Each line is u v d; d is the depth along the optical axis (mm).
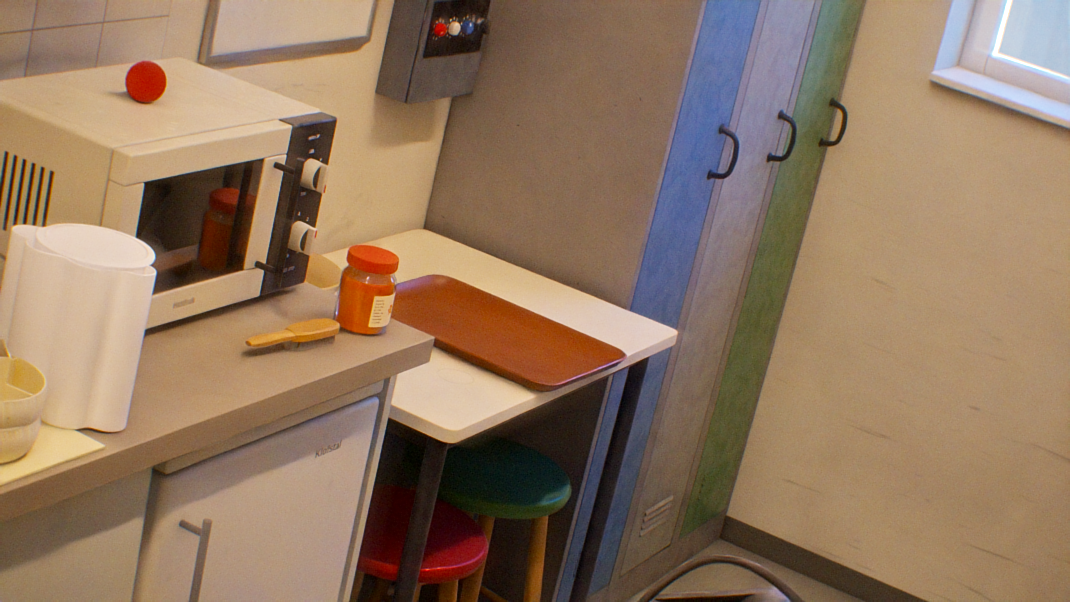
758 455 4650
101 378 2305
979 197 4292
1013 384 4326
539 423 3883
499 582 3990
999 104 4212
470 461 3656
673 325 3990
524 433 3903
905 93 4332
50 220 2540
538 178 3793
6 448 2159
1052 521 4334
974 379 4368
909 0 4291
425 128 3811
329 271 3340
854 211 4436
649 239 3735
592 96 3710
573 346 3452
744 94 3897
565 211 3778
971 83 4258
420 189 3875
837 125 4421
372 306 2797
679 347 4064
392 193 3789
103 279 2255
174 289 2643
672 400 4131
